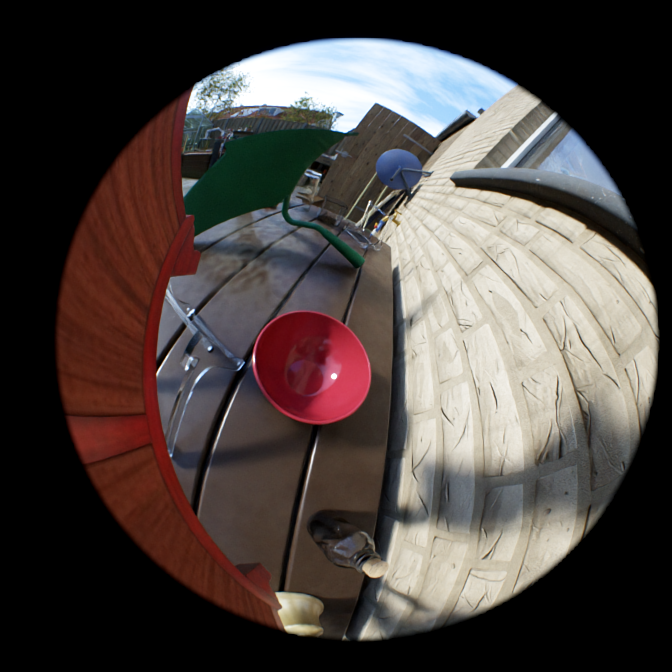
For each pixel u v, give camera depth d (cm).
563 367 8.8
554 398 8.7
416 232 65.9
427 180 92.0
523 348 14.6
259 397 15.8
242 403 14.5
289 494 11.6
